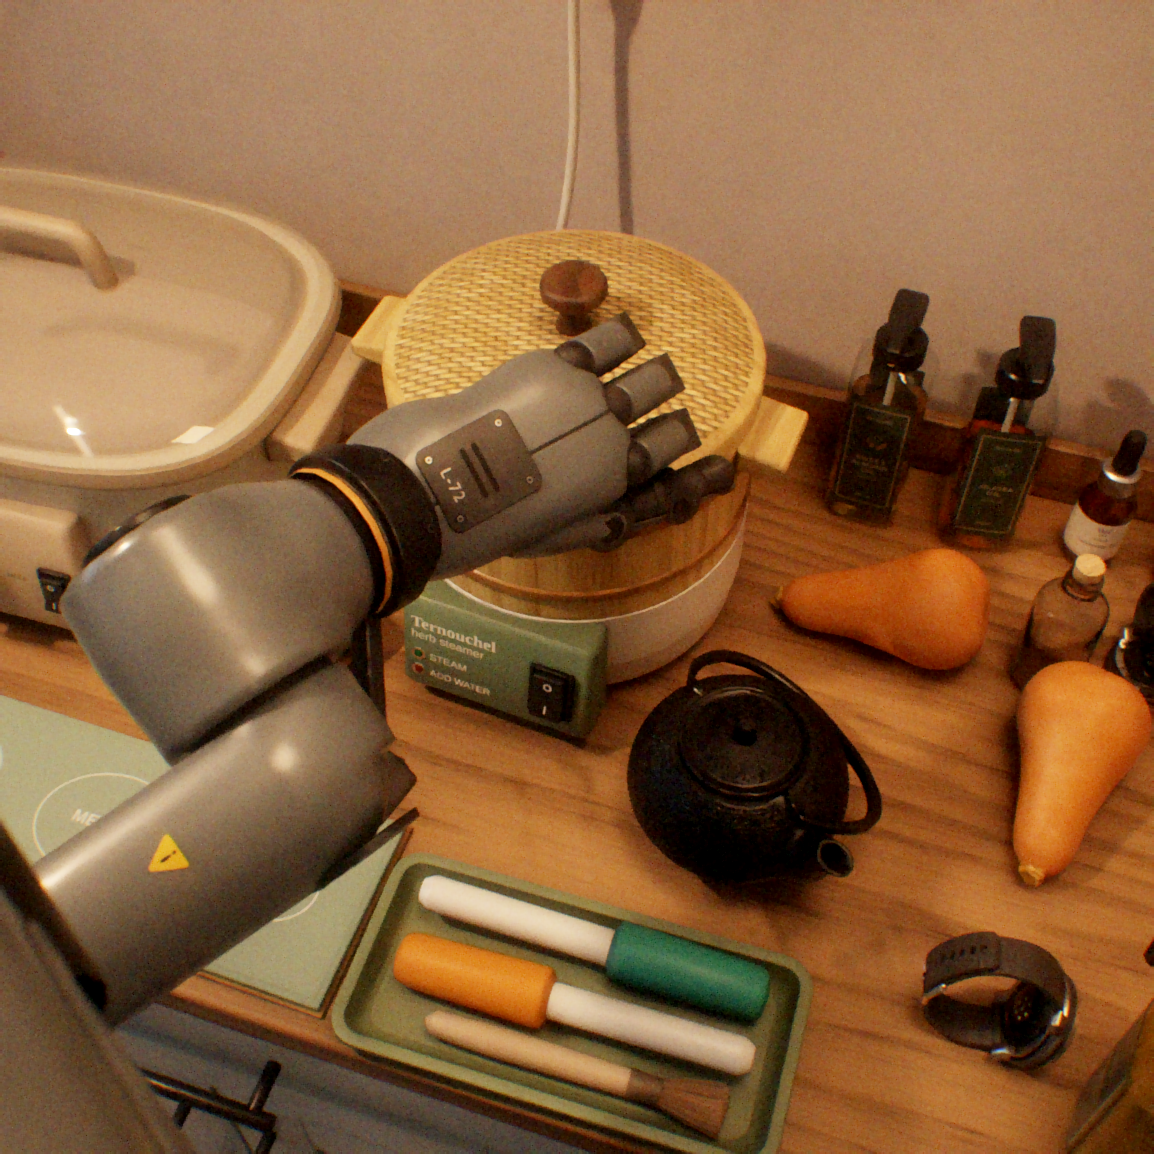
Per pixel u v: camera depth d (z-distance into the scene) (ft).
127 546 1.442
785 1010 2.258
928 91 2.403
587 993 2.205
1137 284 2.555
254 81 2.849
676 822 2.254
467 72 2.670
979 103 2.390
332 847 1.460
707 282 2.450
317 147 2.927
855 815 2.499
